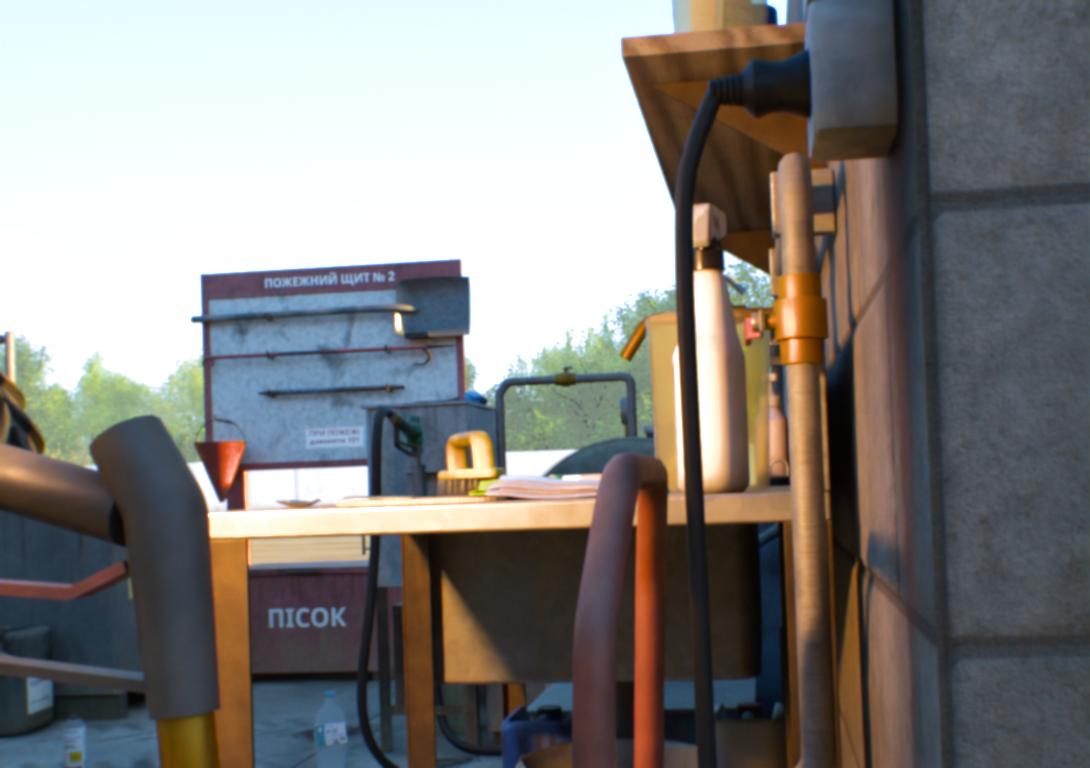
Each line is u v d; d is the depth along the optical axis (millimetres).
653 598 909
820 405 1012
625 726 2183
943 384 562
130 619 5077
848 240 1030
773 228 1177
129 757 4240
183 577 603
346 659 5718
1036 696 554
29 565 5006
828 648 1005
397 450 4195
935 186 565
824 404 1049
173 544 603
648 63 1282
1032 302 557
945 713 561
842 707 1413
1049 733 553
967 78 563
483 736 4378
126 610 5049
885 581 832
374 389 6142
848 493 1163
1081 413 554
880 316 782
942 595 562
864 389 927
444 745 4250
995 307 558
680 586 1701
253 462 6265
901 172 654
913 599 674
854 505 1082
